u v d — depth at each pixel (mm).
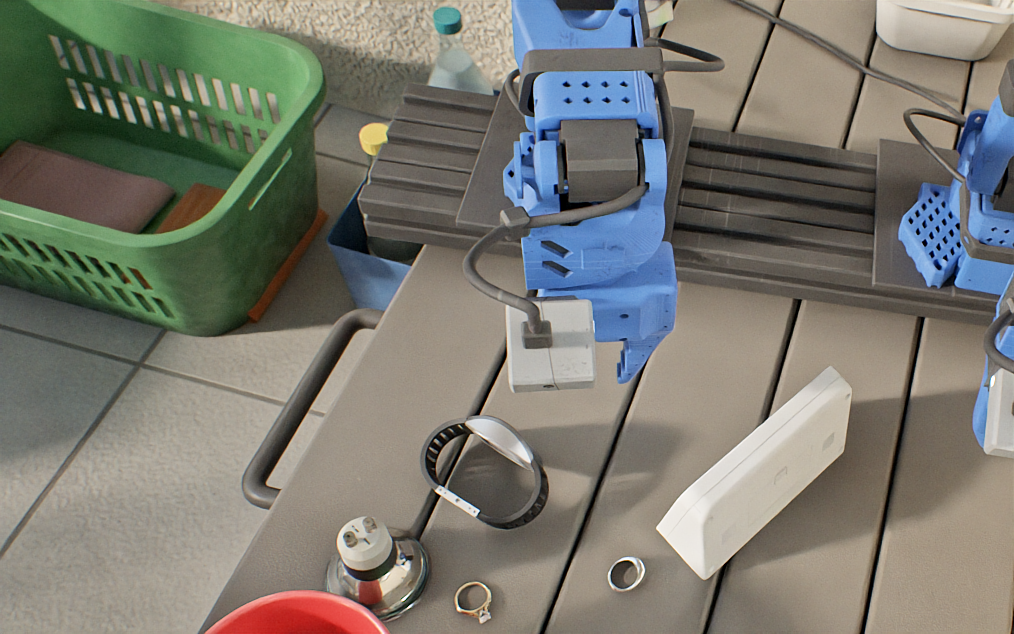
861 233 781
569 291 497
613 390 724
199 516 1215
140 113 1462
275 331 1368
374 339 723
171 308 1280
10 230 1199
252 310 1354
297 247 1420
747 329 768
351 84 1566
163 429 1270
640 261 487
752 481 624
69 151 1486
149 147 1505
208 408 1293
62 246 1201
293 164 1323
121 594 1154
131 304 1357
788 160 824
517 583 638
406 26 1452
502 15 1398
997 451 458
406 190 750
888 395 751
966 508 707
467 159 773
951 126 921
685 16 961
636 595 643
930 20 932
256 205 1262
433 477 655
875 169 824
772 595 654
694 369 743
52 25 1383
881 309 790
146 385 1300
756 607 648
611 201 449
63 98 1470
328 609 528
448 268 765
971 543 692
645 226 475
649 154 447
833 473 709
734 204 782
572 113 450
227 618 510
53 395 1277
